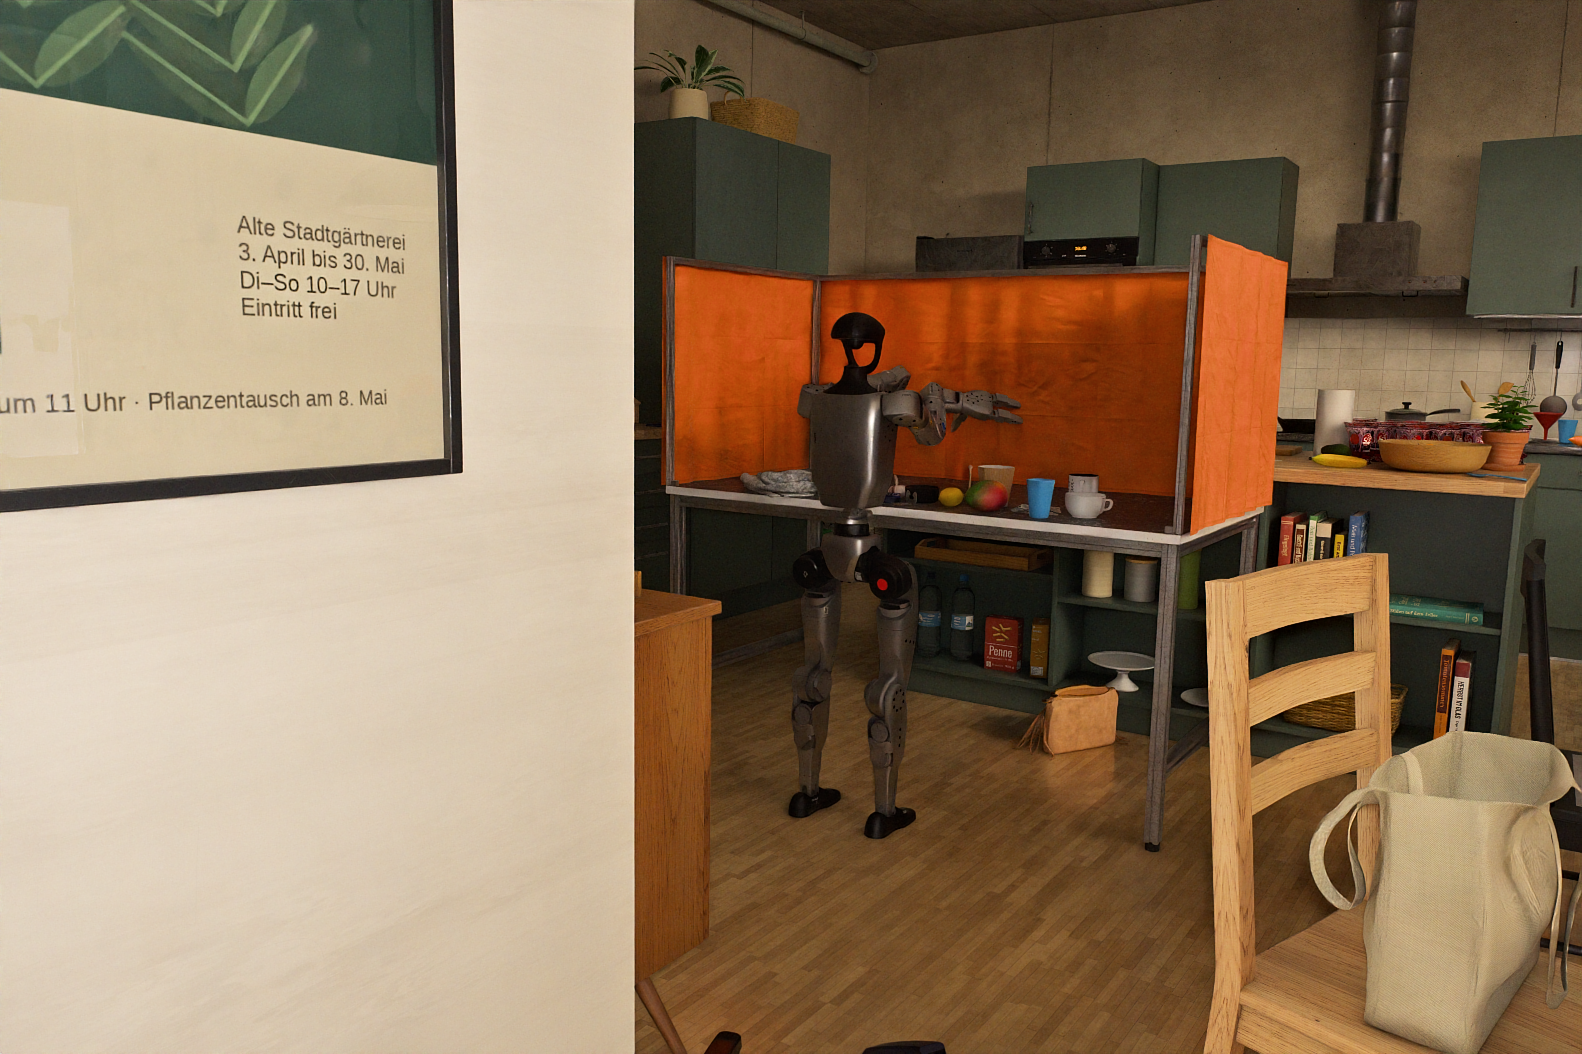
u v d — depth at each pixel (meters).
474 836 1.330
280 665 1.110
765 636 5.244
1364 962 1.528
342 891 1.191
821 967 2.394
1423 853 1.318
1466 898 1.293
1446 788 1.579
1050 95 6.595
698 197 5.036
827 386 3.138
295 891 1.146
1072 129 6.546
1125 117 6.380
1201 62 6.137
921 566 4.610
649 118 5.619
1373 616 1.668
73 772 0.964
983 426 4.045
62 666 0.949
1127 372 3.748
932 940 2.515
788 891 2.734
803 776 3.209
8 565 0.910
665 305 3.680
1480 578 3.564
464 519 1.275
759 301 4.073
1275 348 3.434
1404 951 1.346
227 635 1.063
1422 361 5.719
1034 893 2.748
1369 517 3.668
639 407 5.319
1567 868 2.945
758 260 5.430
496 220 1.273
